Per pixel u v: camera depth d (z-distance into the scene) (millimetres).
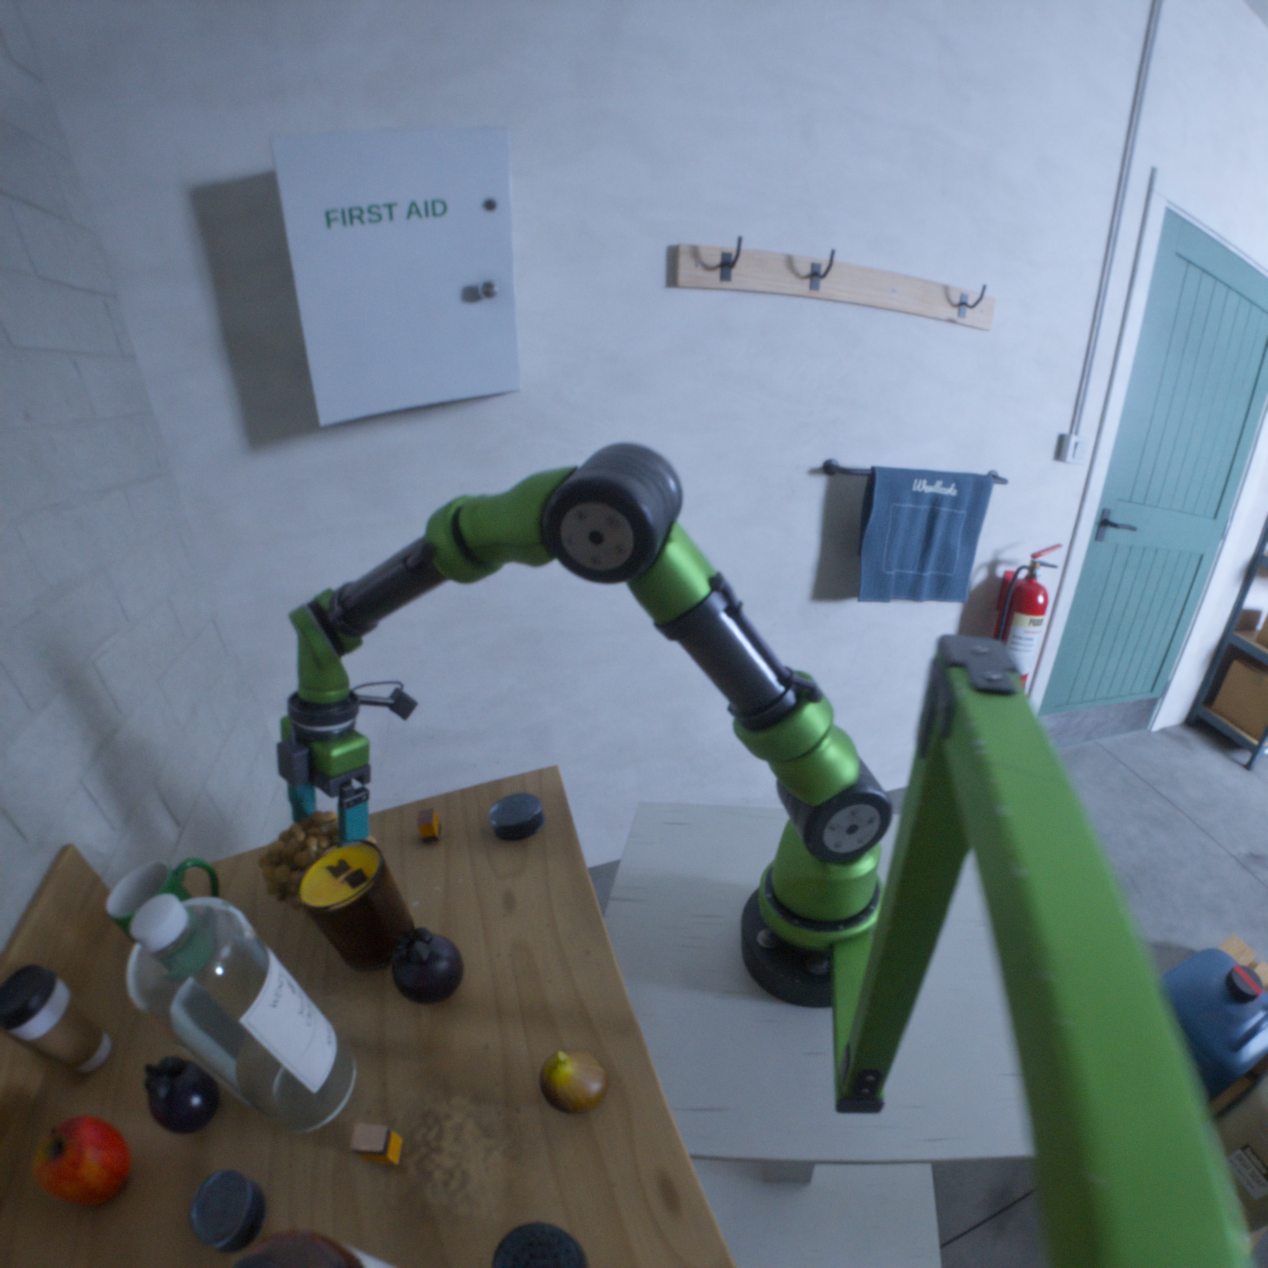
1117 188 977
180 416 627
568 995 490
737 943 710
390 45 415
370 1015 449
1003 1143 550
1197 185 1003
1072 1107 105
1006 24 643
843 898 584
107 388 473
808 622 1605
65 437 411
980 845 180
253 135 416
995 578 1769
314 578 957
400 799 1377
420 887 559
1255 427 1735
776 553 1427
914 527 1446
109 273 430
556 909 556
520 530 322
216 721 853
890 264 1008
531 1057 444
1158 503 1836
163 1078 310
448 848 602
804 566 1484
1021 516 1645
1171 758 2606
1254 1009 1021
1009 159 877
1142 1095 103
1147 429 1594
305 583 953
